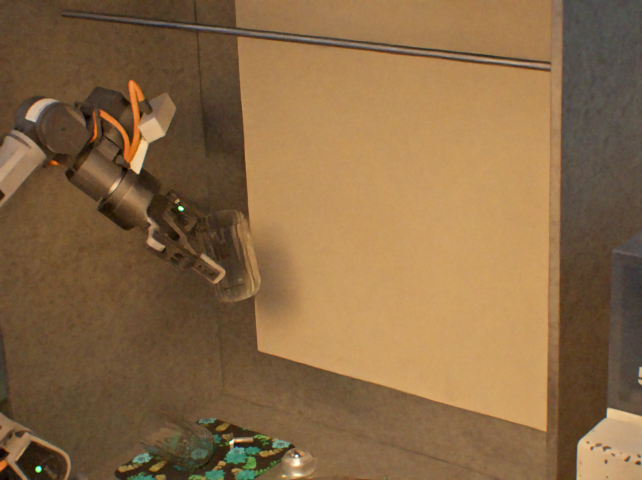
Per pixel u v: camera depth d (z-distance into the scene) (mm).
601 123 1250
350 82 1806
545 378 1760
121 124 1673
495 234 1740
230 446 1988
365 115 1807
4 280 1758
